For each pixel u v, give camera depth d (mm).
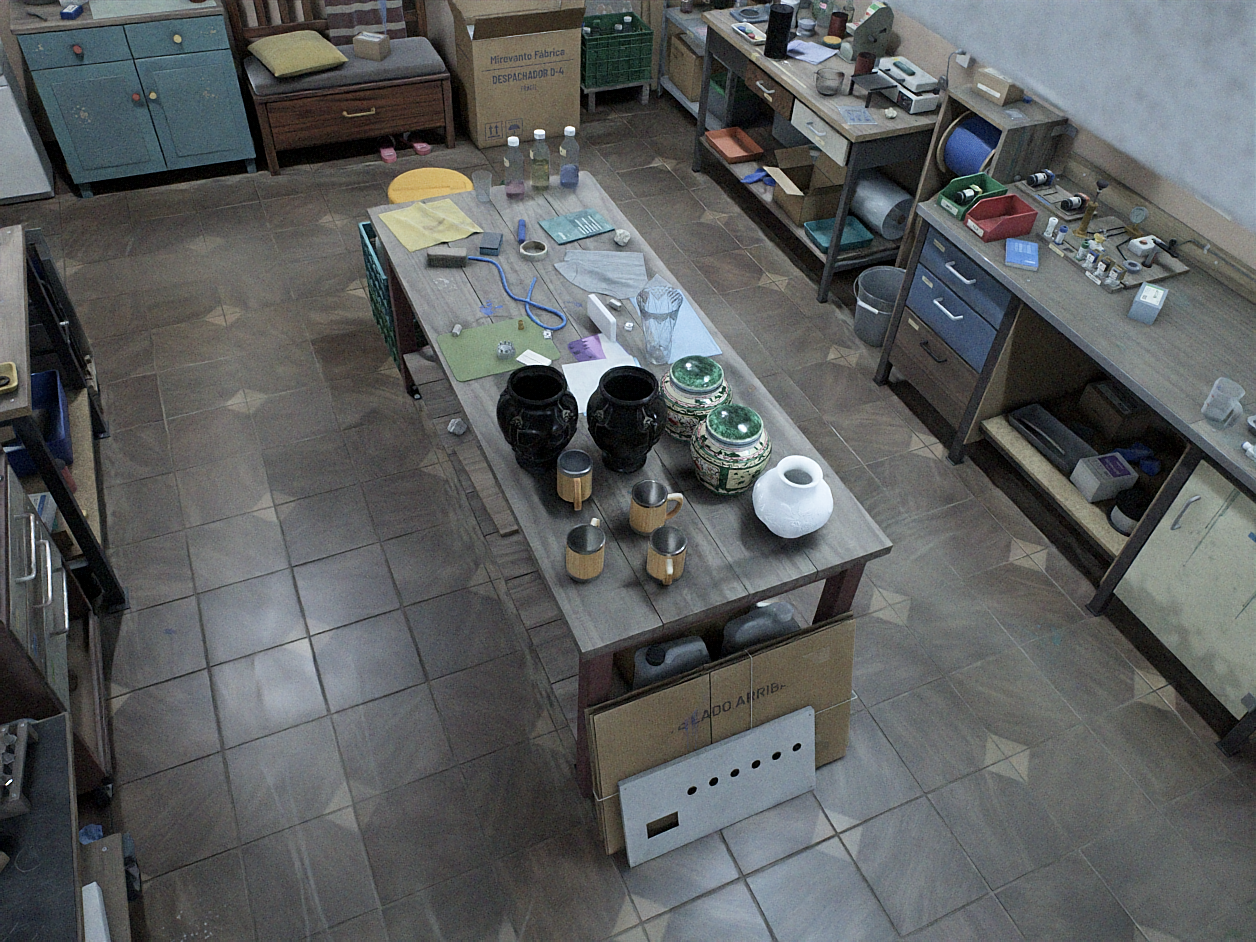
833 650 2482
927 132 3864
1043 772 2730
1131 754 2785
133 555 3098
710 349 2775
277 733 2692
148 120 4419
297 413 3605
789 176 4454
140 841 2459
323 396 3679
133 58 4242
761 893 2450
